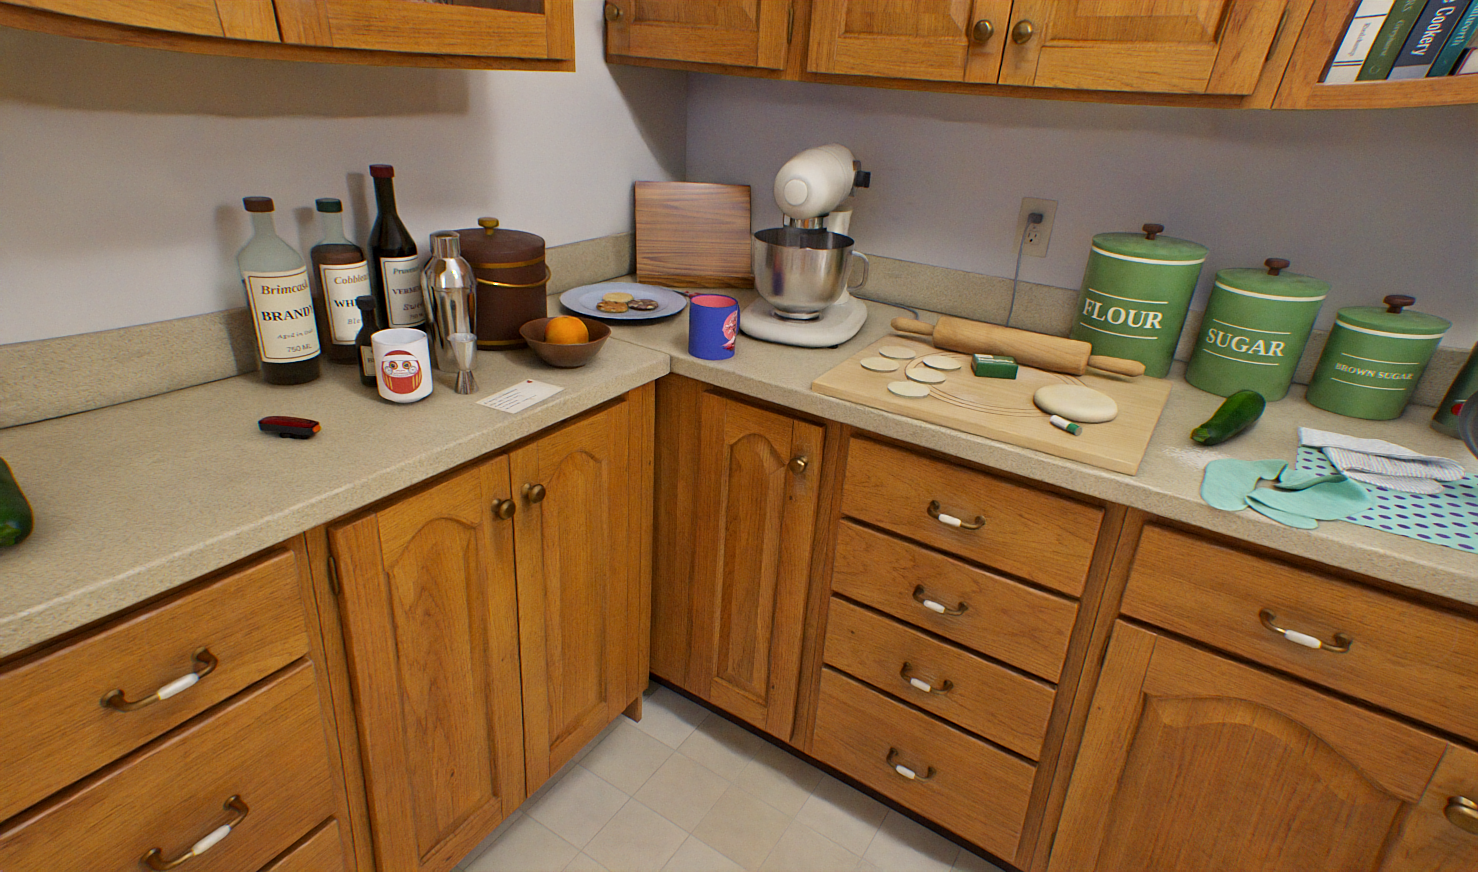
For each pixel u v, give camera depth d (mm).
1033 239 1766
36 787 892
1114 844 1416
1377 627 1104
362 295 1369
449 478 1212
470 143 1606
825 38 1544
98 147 1149
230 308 1323
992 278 1824
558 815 1722
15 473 1039
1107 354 1563
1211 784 1289
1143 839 1380
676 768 1843
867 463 1425
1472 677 1078
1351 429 1406
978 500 1336
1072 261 1746
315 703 1122
